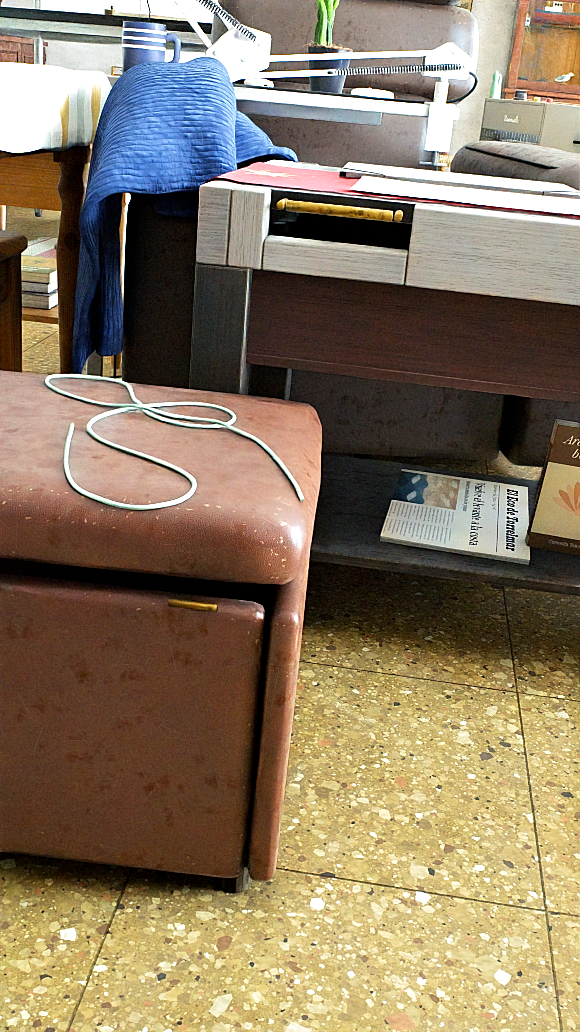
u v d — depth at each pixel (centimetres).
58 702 87.7
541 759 121.7
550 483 136.7
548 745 124.6
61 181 180.1
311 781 114.2
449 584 163.8
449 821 109.8
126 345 171.6
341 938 93.2
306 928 94.0
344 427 182.8
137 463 88.8
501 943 94.2
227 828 91.7
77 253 184.5
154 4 358.4
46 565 122.0
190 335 170.8
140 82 153.3
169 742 88.5
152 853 93.3
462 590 162.2
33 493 82.5
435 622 151.5
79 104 165.4
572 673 141.1
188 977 87.6
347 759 118.5
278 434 100.5
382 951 92.2
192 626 84.1
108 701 87.3
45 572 122.4
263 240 113.8
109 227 154.7
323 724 124.7
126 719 87.9
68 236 183.1
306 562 94.2
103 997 84.9
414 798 112.9
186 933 92.2
